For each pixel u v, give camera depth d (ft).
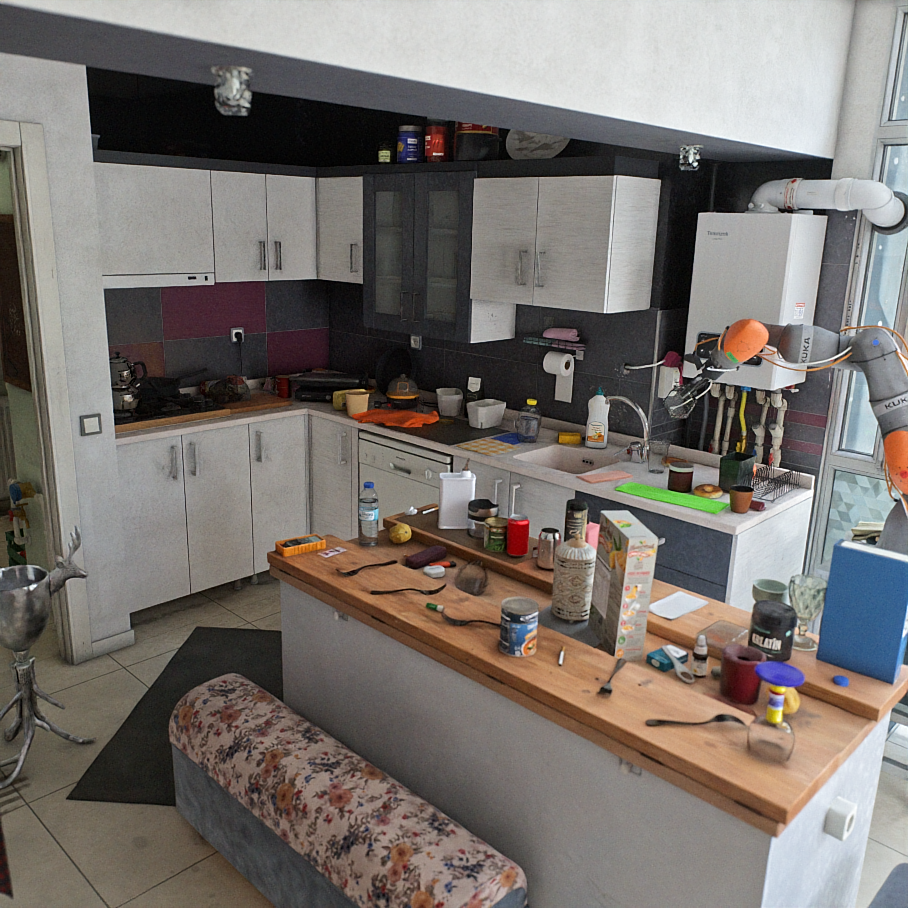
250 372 15.285
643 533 6.473
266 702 8.105
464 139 11.920
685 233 11.391
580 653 6.537
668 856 5.599
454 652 6.623
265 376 15.532
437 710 7.033
